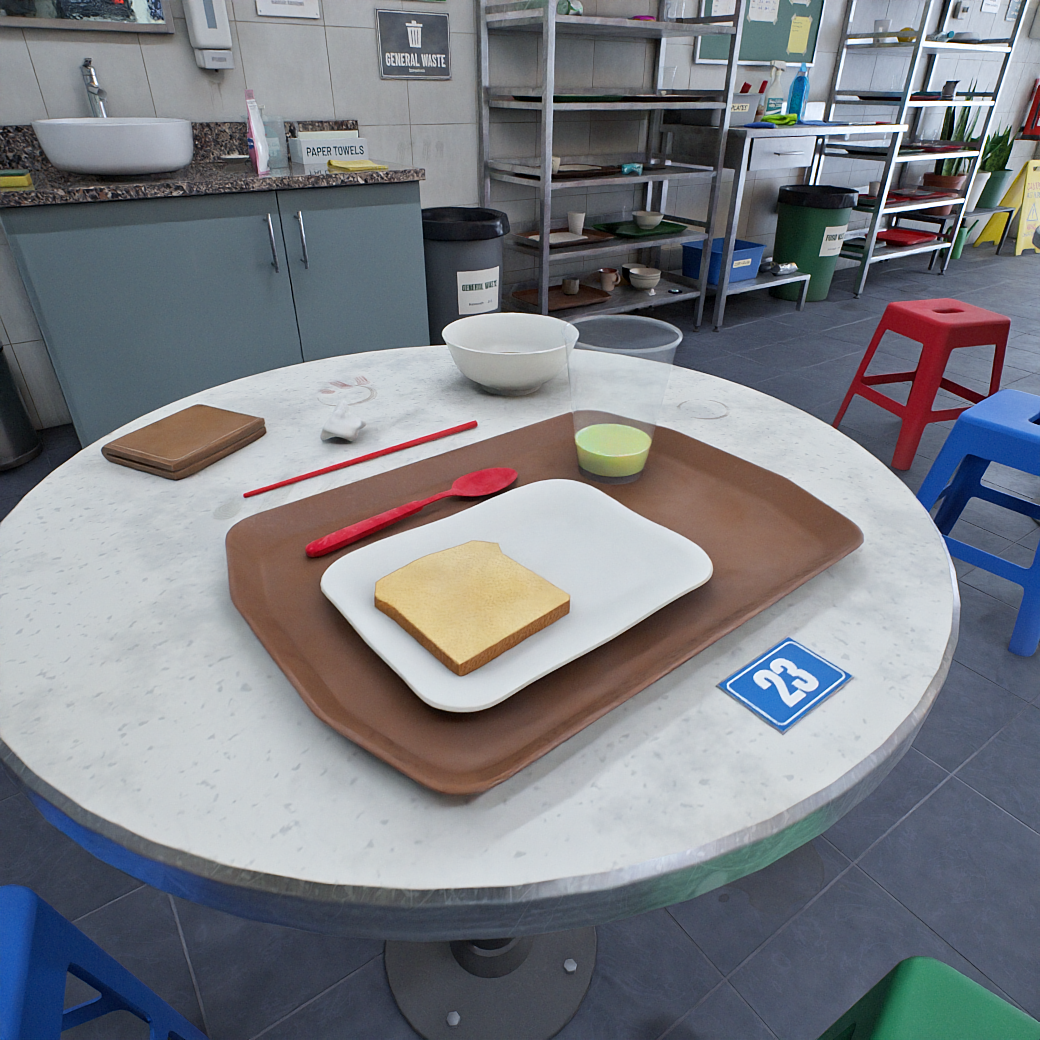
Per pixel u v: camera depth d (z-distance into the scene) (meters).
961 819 1.180
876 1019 0.534
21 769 0.352
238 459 0.640
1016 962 0.987
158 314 2.073
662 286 3.468
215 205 2.035
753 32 3.453
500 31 2.767
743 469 0.596
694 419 0.726
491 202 3.065
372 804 0.335
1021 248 5.194
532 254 2.894
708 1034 0.909
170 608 0.458
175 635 0.436
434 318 2.799
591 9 2.942
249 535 0.505
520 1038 0.895
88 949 0.663
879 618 0.457
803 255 3.882
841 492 0.598
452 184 2.928
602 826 0.326
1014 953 0.998
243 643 0.430
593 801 0.338
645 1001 0.941
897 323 2.237
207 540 0.526
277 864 0.309
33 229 1.822
